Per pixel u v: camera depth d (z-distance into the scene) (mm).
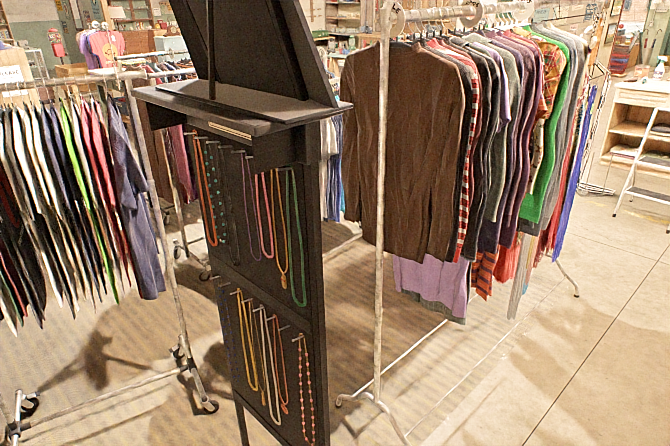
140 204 1666
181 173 3062
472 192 1442
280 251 1004
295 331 1079
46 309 2916
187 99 902
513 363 2408
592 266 3214
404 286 2010
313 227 887
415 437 2025
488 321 2712
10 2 11479
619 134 5177
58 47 8429
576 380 2295
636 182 4539
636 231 3649
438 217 1425
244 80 928
